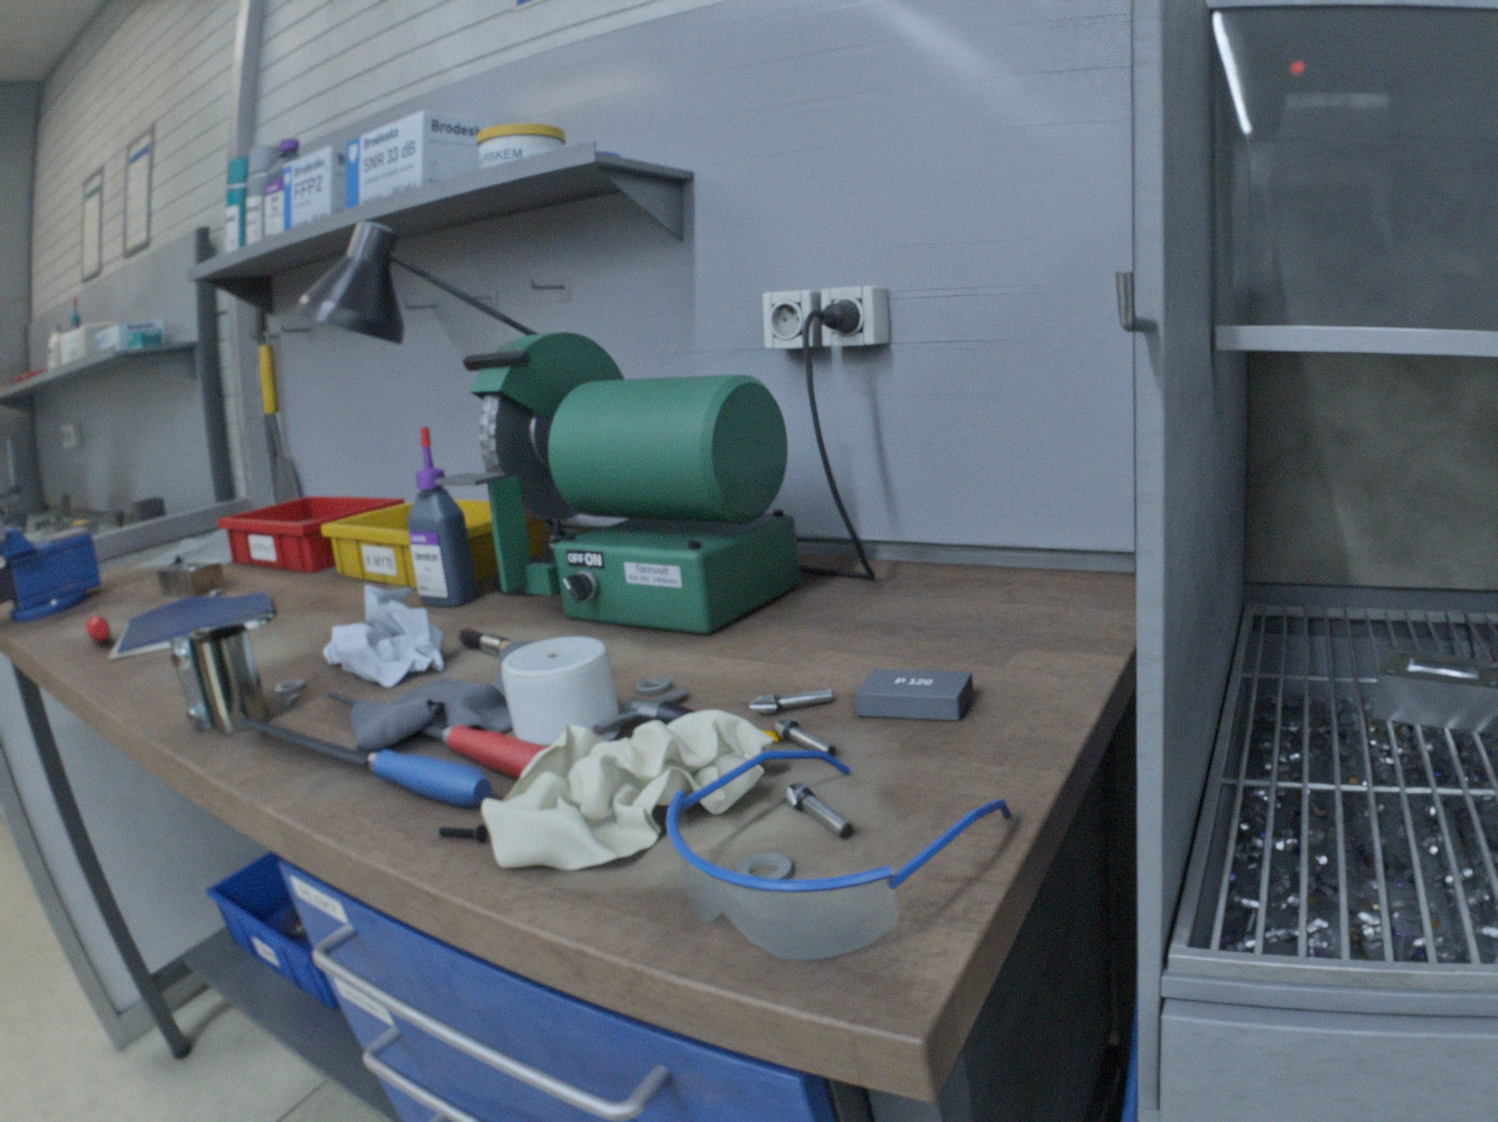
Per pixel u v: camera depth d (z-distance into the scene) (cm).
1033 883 47.6
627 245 103.5
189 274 103.0
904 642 78.8
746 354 103.3
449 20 106.8
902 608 88.6
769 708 62.2
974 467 100.6
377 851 39.9
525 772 46.1
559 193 96.9
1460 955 53.6
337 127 115.6
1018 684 69.6
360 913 40.6
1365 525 93.4
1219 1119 40.9
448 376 114.4
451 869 39.7
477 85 103.4
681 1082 36.3
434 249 110.5
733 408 80.1
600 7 101.7
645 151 100.3
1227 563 71.5
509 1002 38.3
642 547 79.0
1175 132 35.8
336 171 95.0
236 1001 90.3
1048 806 51.2
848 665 73.0
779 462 88.7
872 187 95.9
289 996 96.2
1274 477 94.2
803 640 78.9
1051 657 75.4
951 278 96.4
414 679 64.9
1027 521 102.0
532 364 81.7
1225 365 63.7
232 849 122.0
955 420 104.3
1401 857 64.3
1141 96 32.4
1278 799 75.1
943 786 53.3
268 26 115.6
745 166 99.5
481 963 38.4
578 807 45.1
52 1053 69.7
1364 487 92.5
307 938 110.5
